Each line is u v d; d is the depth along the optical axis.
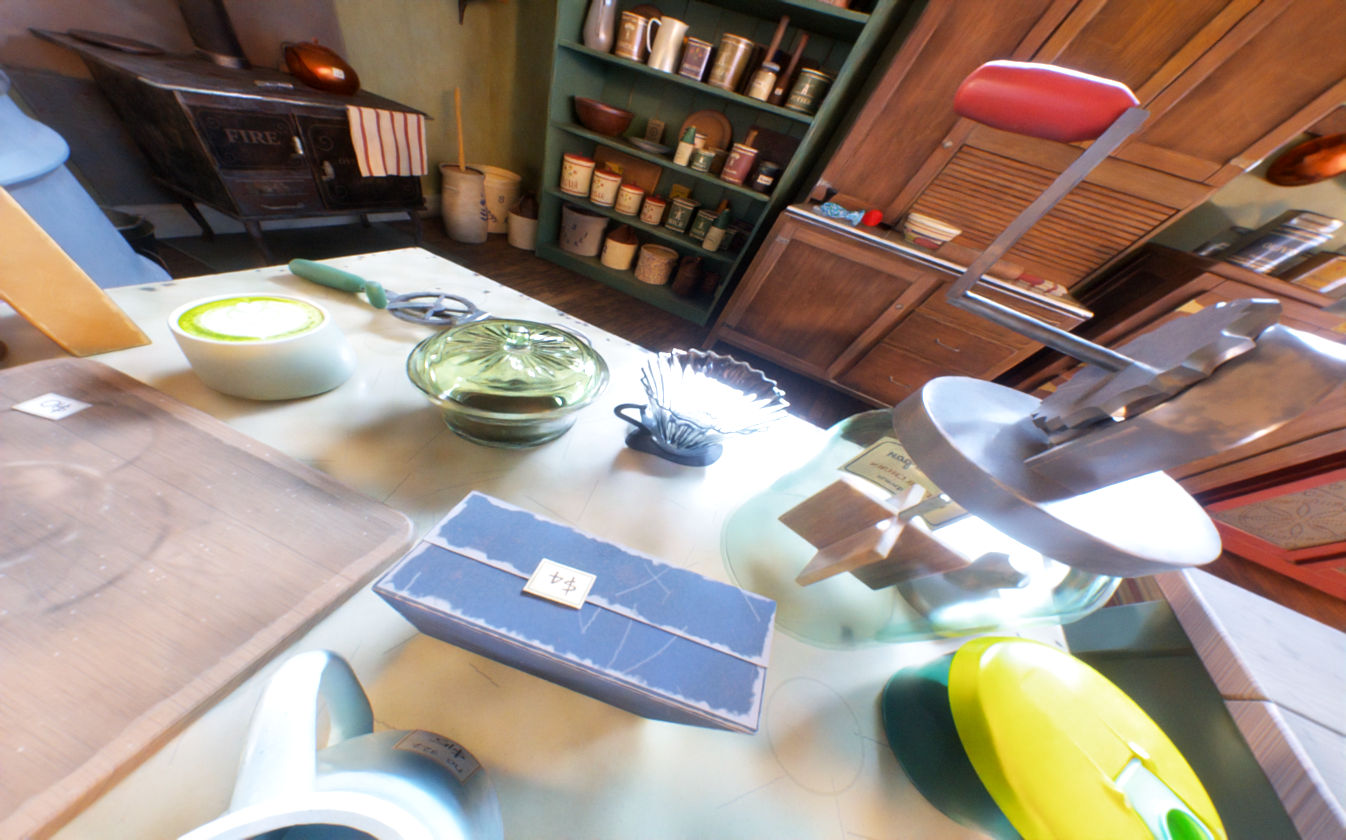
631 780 0.188
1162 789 0.168
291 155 1.312
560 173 2.036
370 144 1.418
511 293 0.524
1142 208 1.224
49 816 0.133
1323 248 1.306
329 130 1.347
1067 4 1.034
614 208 2.030
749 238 1.734
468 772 0.136
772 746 0.212
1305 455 1.303
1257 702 0.298
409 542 0.234
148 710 0.157
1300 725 0.285
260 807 0.085
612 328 1.887
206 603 0.186
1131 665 0.410
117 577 0.186
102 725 0.151
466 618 0.126
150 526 0.205
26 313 0.255
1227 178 1.103
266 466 0.245
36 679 0.156
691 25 1.604
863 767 0.214
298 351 0.279
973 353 1.421
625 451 0.353
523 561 0.144
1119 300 1.409
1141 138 1.126
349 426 0.301
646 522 0.301
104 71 1.124
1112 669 0.421
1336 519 1.431
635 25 1.488
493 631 0.125
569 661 0.124
